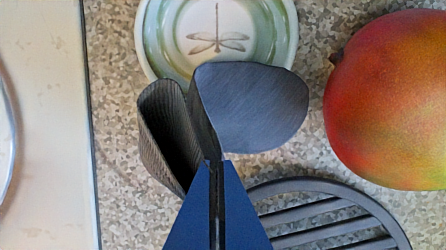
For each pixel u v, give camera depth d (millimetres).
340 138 264
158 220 339
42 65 318
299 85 303
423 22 248
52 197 333
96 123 330
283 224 337
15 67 319
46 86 321
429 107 235
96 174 335
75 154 327
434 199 330
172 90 208
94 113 328
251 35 308
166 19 306
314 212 318
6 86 321
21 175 331
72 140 326
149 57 301
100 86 325
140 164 333
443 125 236
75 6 312
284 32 299
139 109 197
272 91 296
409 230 334
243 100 296
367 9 311
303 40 316
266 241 144
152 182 335
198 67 286
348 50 269
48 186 332
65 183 331
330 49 316
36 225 337
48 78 320
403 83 238
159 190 336
